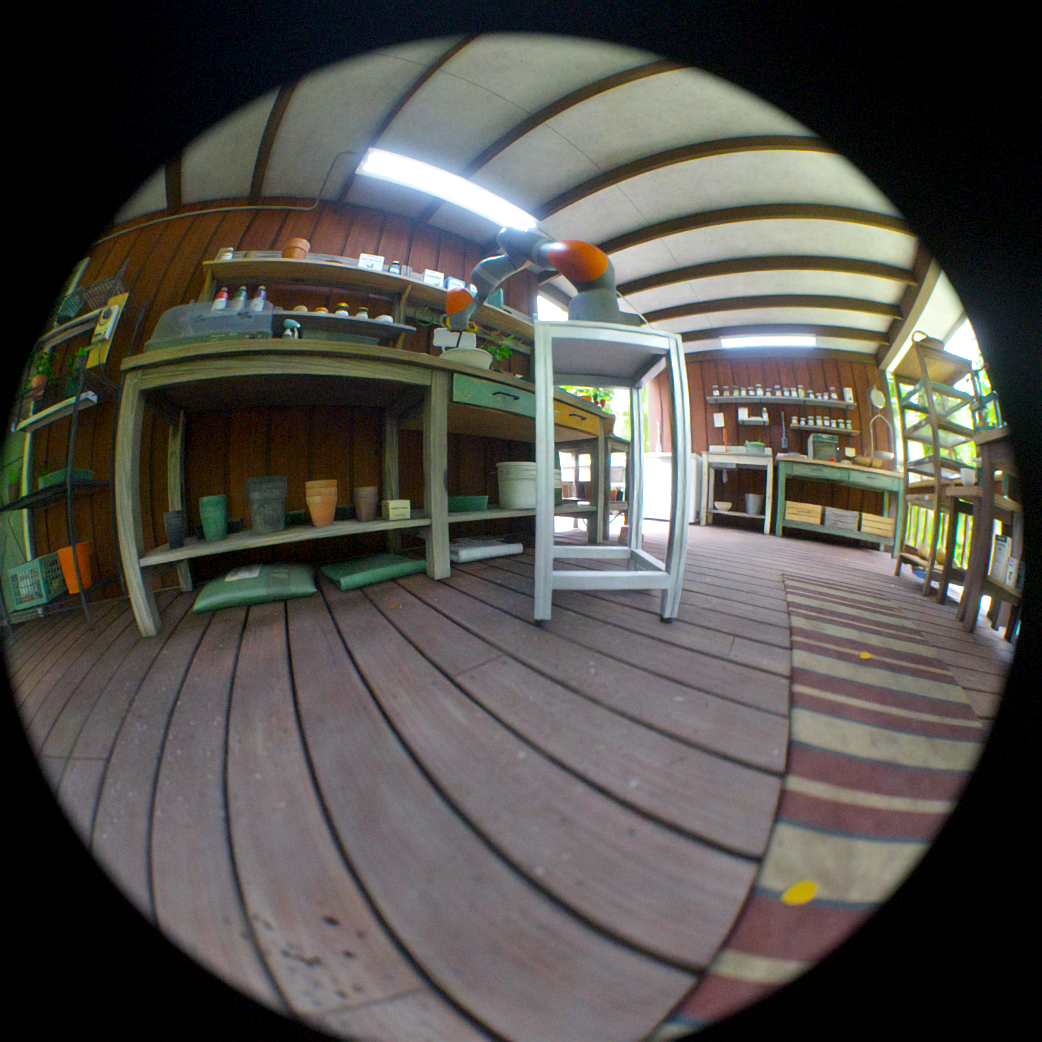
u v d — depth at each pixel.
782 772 0.205
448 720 0.409
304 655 0.543
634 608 0.842
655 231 1.075
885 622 0.407
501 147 0.507
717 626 0.664
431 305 1.402
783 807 0.151
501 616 0.807
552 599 0.930
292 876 0.110
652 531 2.475
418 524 1.060
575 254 0.586
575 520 2.604
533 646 0.644
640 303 2.184
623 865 0.165
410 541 1.683
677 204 0.778
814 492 2.208
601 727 0.386
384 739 0.353
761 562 1.311
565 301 2.226
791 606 0.695
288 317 0.814
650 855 0.169
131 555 0.367
